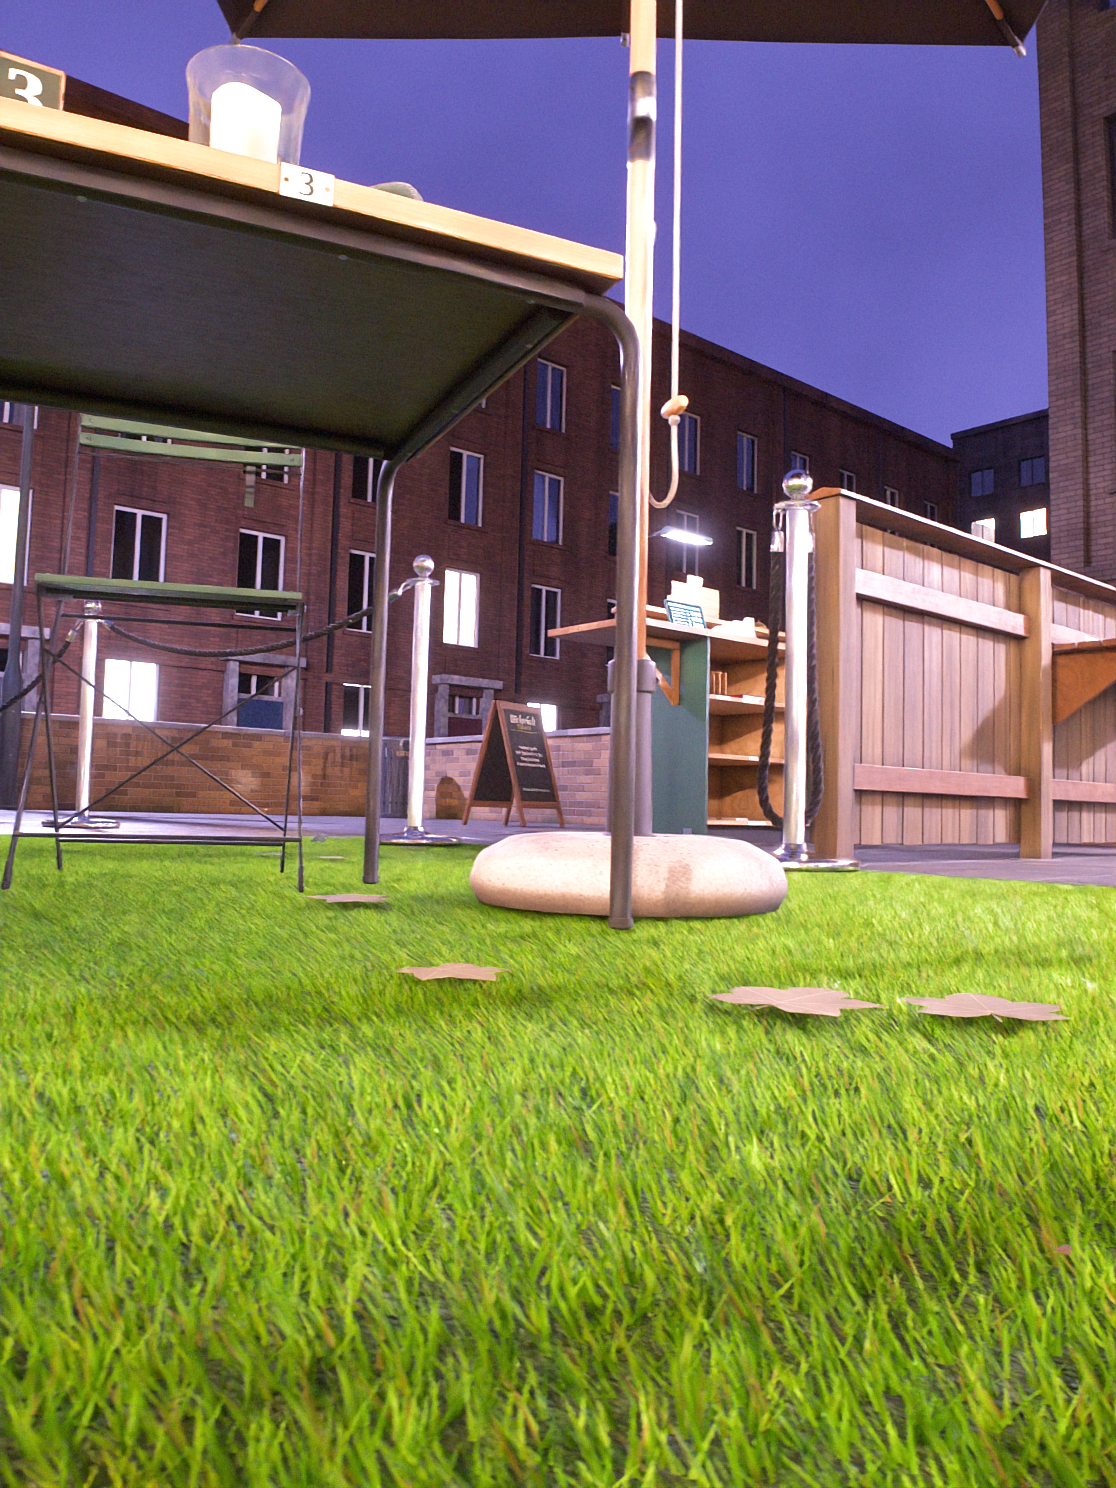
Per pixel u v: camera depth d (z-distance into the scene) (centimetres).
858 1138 43.1
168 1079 52.7
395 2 259.1
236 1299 29.2
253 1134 42.1
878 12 256.9
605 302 120.5
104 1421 23.4
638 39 160.1
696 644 490.9
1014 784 349.7
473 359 139.9
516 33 265.4
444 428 159.8
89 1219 34.3
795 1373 25.6
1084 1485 21.8
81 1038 57.5
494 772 818.6
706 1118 48.1
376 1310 27.5
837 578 286.0
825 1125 48.0
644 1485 20.9
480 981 83.2
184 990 74.9
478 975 80.3
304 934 110.8
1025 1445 22.2
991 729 348.7
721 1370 24.6
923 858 354.3
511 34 265.6
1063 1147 42.1
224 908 140.5
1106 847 564.9
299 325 130.7
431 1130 46.6
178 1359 25.3
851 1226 34.8
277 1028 61.8
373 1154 43.1
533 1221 36.5
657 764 505.8
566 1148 44.1
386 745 1163.8
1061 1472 21.8
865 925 130.4
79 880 175.1
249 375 146.5
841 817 282.9
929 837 323.3
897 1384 24.0
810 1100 49.1
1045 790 355.7
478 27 264.1
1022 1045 66.1
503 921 129.3
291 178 102.0
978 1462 22.7
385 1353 25.1
